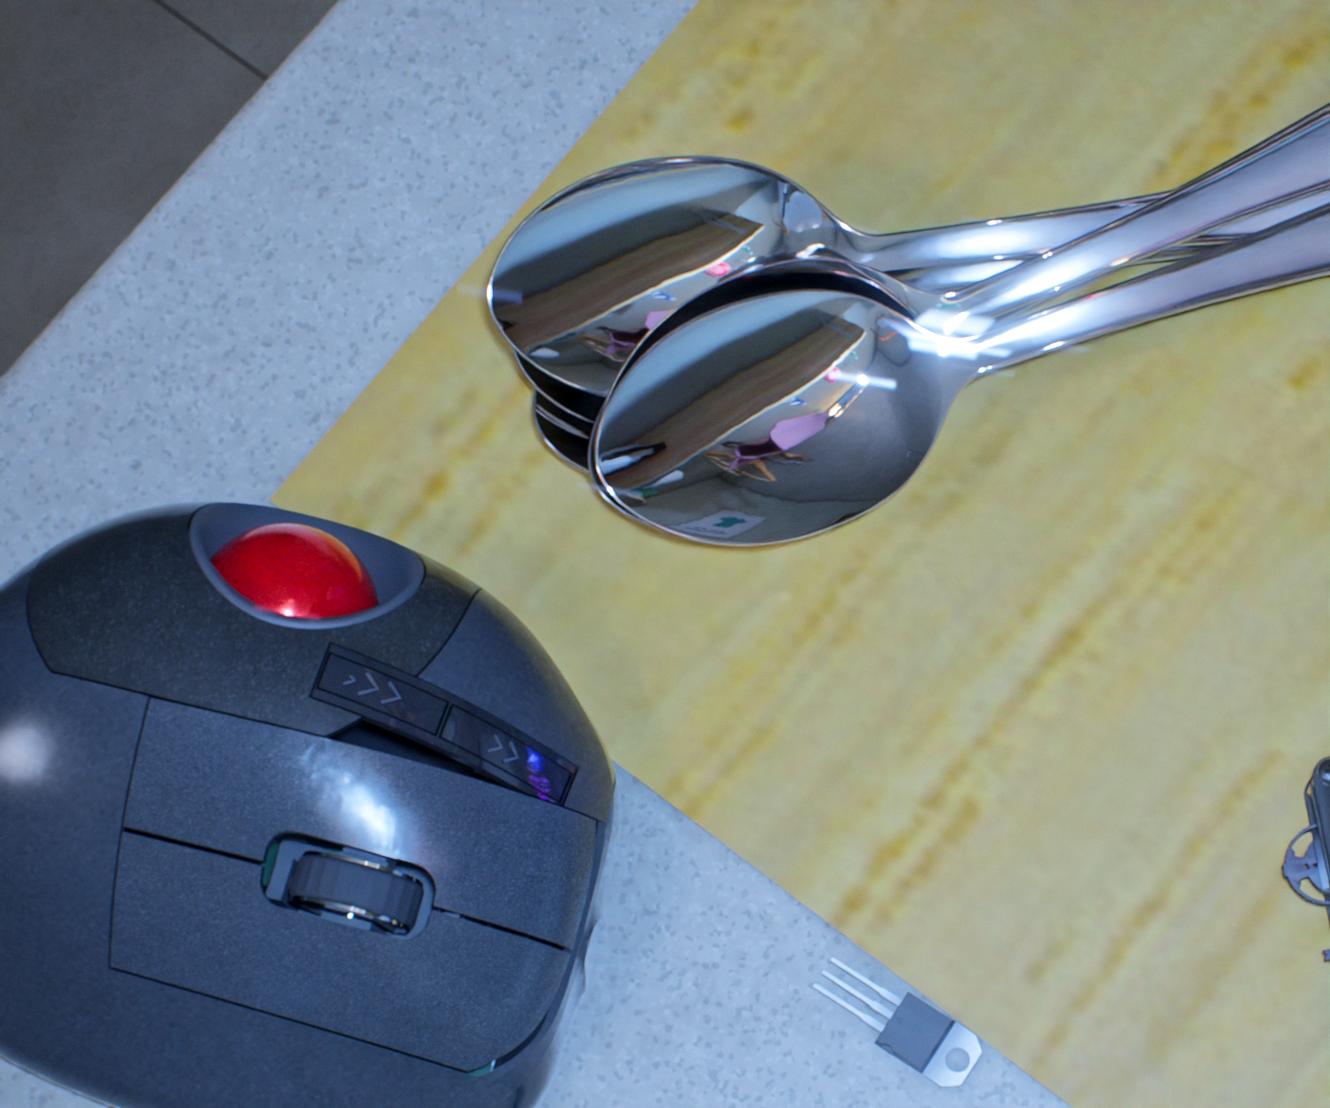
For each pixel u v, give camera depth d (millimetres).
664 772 471
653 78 505
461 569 482
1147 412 485
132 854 433
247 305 498
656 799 472
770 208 471
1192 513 480
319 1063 444
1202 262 469
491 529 483
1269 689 471
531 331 460
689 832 470
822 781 470
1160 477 482
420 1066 444
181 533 445
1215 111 499
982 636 476
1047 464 483
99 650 433
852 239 471
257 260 500
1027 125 500
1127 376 487
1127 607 476
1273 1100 454
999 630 476
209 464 490
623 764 472
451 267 498
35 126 1505
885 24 506
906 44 505
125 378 495
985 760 470
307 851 437
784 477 464
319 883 431
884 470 466
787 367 466
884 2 507
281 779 432
